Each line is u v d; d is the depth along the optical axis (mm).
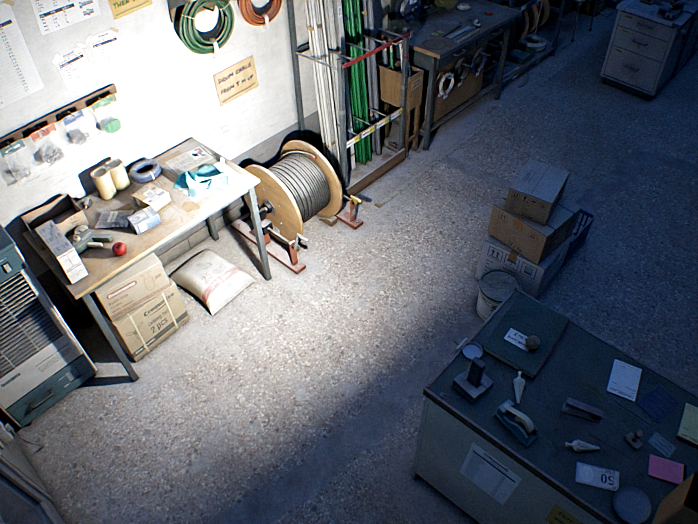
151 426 2645
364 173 4024
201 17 2742
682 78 5202
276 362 2913
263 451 2554
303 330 3062
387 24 3865
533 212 2780
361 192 3917
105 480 2440
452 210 3763
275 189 3202
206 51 2778
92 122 2570
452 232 3606
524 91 4947
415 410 2697
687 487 1333
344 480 2448
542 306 2027
